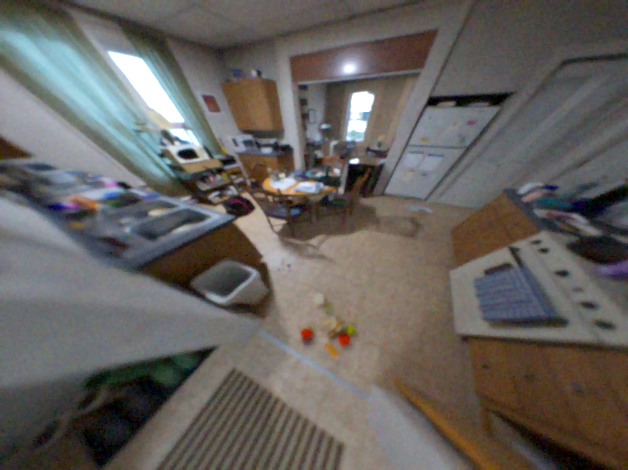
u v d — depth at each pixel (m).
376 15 1.473
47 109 1.420
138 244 0.809
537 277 0.783
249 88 2.262
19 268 0.306
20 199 1.110
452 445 0.571
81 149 1.671
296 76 2.139
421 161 2.294
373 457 0.712
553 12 1.166
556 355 0.617
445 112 1.788
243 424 0.791
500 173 2.086
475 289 1.028
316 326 1.163
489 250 1.224
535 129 1.660
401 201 2.876
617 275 0.592
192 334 0.565
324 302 1.264
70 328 0.278
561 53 1.267
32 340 0.246
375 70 1.790
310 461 0.704
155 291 0.595
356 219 2.383
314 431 0.771
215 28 1.705
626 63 1.215
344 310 1.258
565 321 0.606
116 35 1.535
